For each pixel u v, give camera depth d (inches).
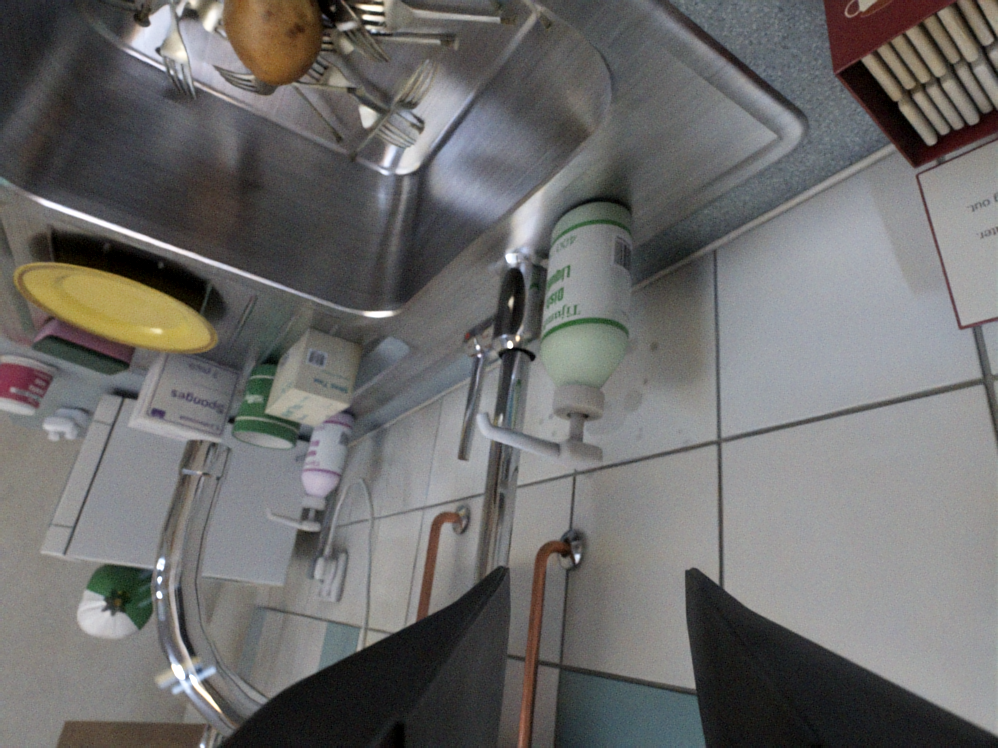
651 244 18.02
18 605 67.78
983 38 8.69
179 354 30.53
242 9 16.96
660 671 14.80
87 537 34.50
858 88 9.60
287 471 41.39
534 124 17.17
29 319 28.93
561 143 15.52
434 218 22.72
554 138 15.92
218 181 22.35
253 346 29.17
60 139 19.79
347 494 41.27
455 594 24.55
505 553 15.95
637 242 17.75
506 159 18.28
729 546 14.22
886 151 13.57
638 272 19.47
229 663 59.59
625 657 15.89
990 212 9.81
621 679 15.91
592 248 15.63
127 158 20.83
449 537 26.50
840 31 9.29
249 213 22.73
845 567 11.79
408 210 25.27
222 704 11.63
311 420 29.37
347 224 24.82
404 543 30.49
